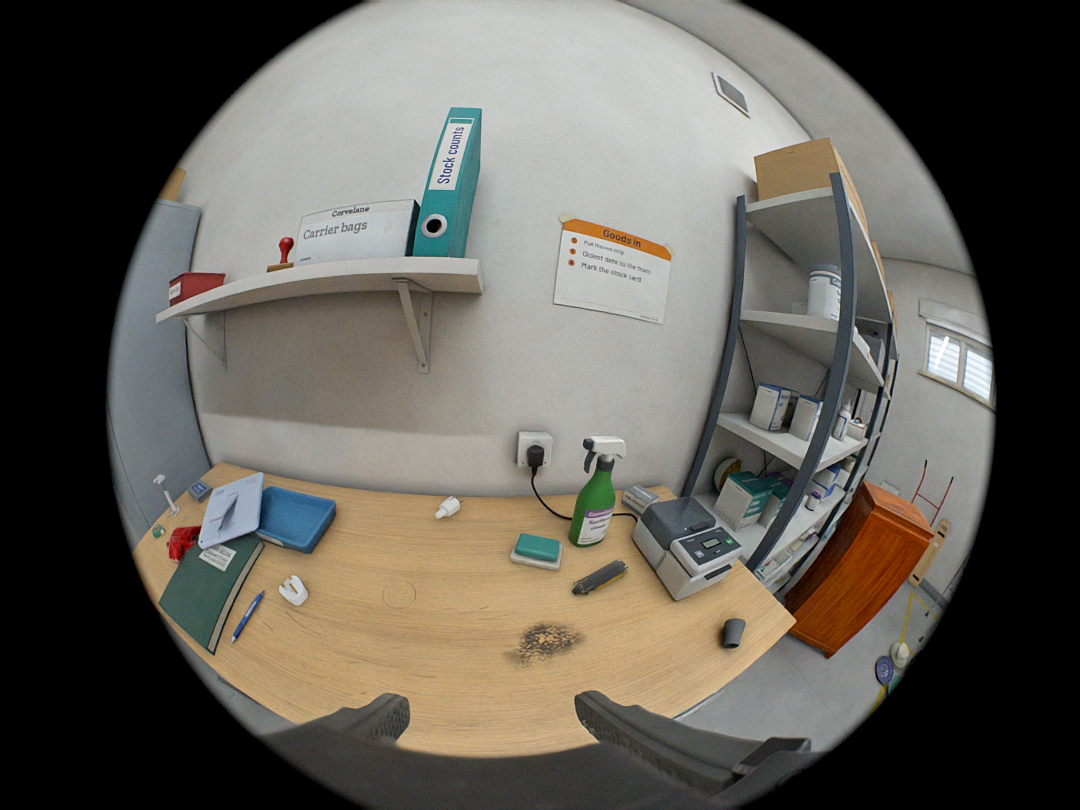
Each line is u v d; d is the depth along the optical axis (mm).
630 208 496
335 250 254
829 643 411
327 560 320
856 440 622
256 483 349
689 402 714
